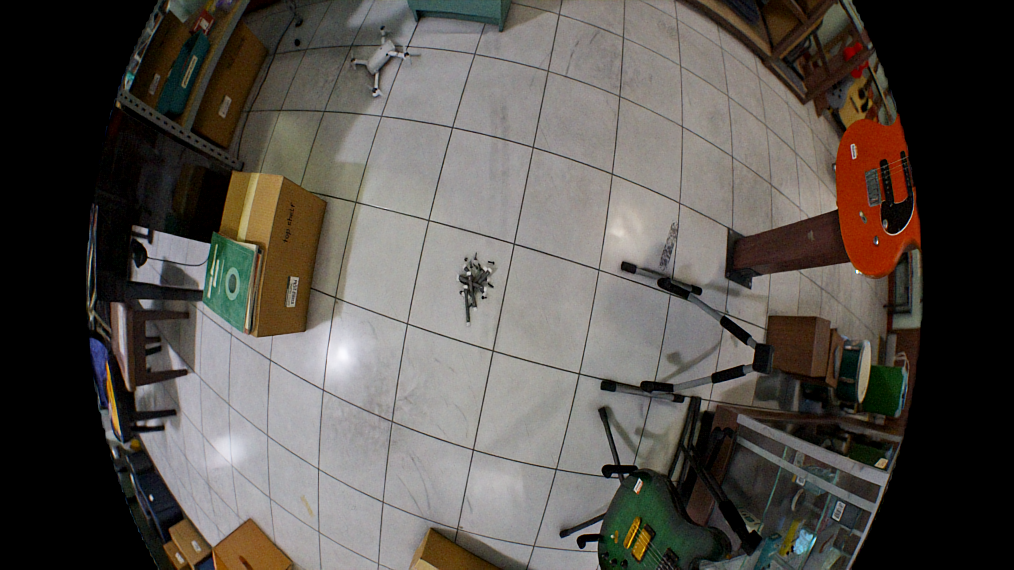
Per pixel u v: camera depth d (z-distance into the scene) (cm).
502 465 91.9
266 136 96.8
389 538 89.6
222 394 90.7
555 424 92.8
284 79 98.3
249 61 89.1
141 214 35.3
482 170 96.6
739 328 59.3
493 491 91.3
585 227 96.0
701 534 43.1
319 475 90.3
